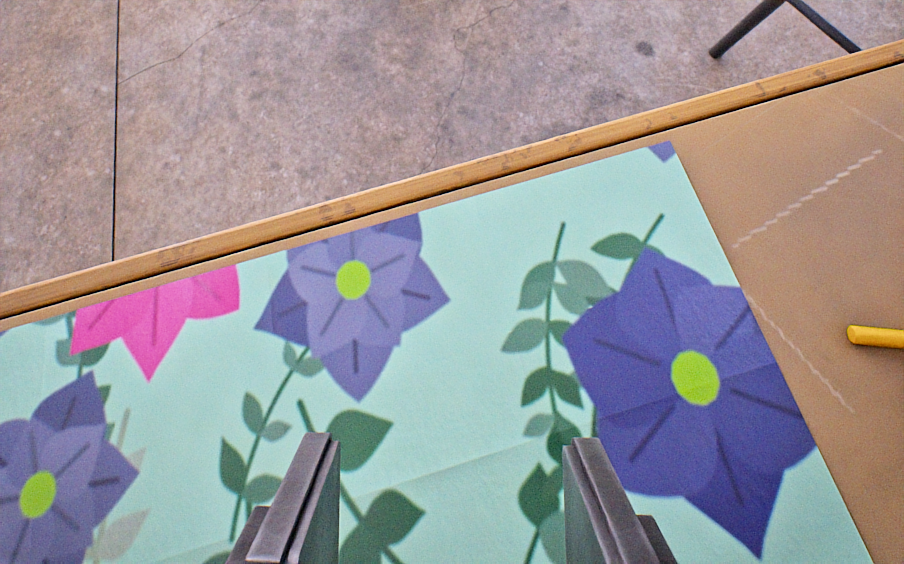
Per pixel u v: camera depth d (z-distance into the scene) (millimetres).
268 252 316
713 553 245
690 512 252
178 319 301
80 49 1458
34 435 279
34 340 300
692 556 245
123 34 1473
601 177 324
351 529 255
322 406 279
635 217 313
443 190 329
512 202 321
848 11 1388
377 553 251
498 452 266
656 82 1327
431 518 256
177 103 1370
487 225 315
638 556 86
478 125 1301
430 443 269
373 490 262
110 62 1435
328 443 119
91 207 1259
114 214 1254
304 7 1482
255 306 302
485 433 270
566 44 1388
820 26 1096
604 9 1429
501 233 313
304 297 303
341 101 1348
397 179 1252
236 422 277
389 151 1283
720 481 256
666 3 1427
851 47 1067
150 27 1479
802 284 294
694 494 255
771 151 327
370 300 300
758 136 332
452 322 293
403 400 278
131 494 266
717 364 278
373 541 253
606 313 291
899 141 326
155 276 313
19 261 1212
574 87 1333
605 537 92
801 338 282
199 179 1276
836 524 247
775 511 250
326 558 107
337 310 299
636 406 272
